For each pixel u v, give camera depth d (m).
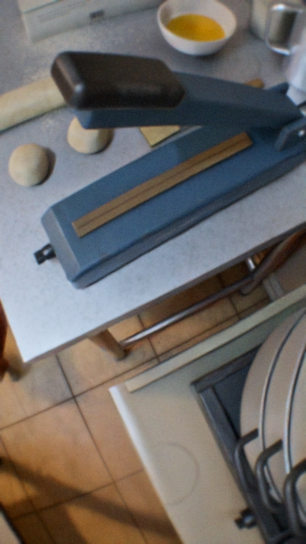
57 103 0.506
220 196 0.433
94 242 0.415
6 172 0.502
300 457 0.254
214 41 0.491
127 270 0.468
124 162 0.504
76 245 0.414
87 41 0.562
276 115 0.380
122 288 0.462
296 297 0.551
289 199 0.491
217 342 0.535
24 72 0.548
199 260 0.471
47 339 0.447
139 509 1.188
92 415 1.273
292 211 0.487
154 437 0.558
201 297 1.376
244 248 0.474
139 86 0.238
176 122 0.298
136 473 1.223
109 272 0.452
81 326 0.451
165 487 0.537
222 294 1.162
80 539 1.153
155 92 0.248
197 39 0.531
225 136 0.448
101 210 0.420
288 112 0.395
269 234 0.479
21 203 0.490
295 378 0.294
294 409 0.280
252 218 0.484
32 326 0.451
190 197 0.428
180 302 1.371
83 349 1.330
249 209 0.487
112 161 0.504
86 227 0.415
